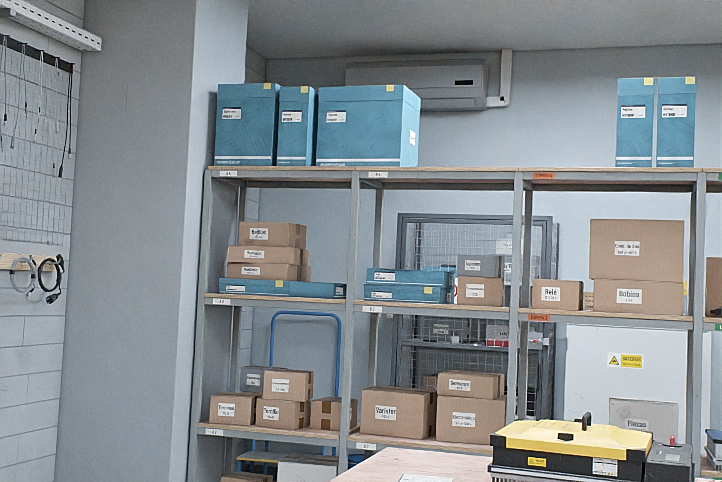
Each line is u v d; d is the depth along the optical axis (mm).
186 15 4323
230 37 4673
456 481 2645
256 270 4400
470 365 6067
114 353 4311
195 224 4355
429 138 6269
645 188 4233
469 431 4071
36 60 4143
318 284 4263
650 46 5897
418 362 6186
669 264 3847
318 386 6375
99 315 4347
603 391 5350
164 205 4289
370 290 4197
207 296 4356
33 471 4206
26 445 4150
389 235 6303
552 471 2433
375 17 5531
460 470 2812
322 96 4350
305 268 4520
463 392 4110
